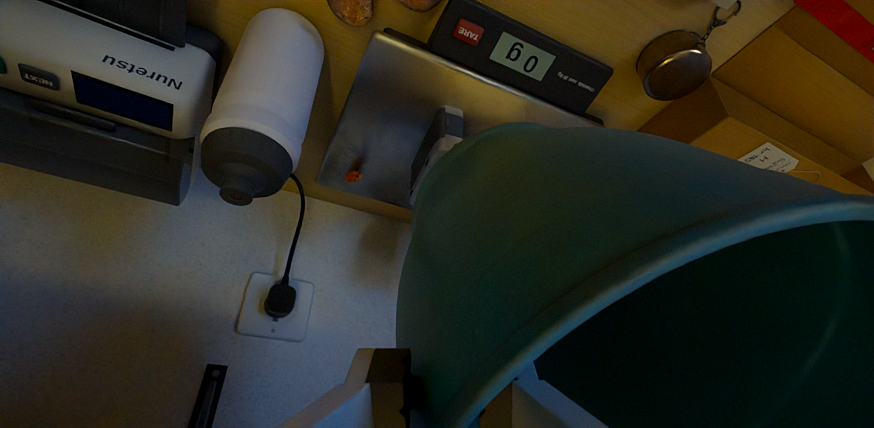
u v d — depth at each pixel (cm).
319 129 54.2
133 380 45.6
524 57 42.9
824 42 44.0
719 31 43.2
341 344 57.7
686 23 42.4
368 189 58.1
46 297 45.7
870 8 41.0
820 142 56.5
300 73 37.4
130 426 43.7
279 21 38.7
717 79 48.1
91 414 42.8
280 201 64.0
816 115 52.4
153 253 52.5
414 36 43.5
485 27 40.5
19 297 44.6
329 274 61.9
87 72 34.5
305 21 40.4
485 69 43.4
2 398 40.5
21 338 43.1
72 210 50.8
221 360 50.3
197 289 52.8
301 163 59.6
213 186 60.3
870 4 40.7
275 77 35.1
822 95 49.8
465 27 40.0
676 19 42.1
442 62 41.5
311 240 63.2
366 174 55.4
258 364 51.9
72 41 34.5
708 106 46.3
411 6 37.4
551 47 42.6
